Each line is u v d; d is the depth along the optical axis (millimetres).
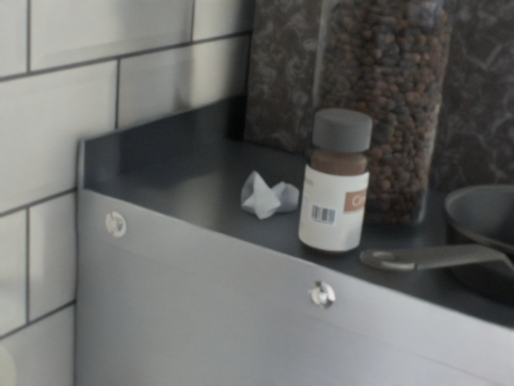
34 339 747
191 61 838
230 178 793
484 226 697
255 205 705
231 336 696
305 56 848
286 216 719
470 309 591
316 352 657
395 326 613
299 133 872
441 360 601
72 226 752
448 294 610
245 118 930
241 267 671
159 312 730
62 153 720
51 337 765
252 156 858
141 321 743
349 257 654
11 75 656
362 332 629
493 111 767
